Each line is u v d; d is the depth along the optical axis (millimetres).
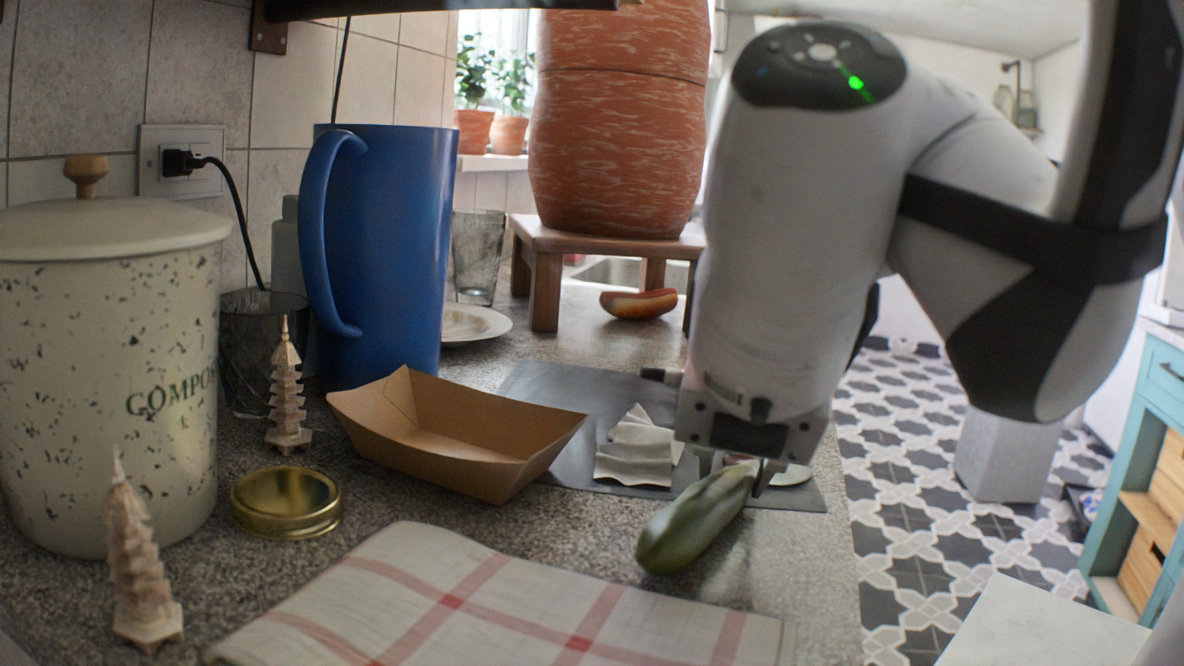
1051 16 2647
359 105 887
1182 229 195
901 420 3108
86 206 324
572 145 867
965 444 2409
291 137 769
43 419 294
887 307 4417
